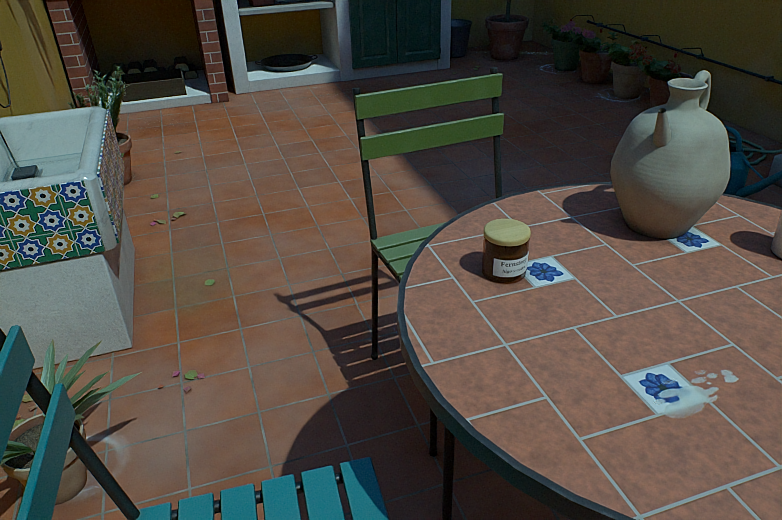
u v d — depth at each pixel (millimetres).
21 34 2927
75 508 1495
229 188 3006
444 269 1000
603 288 943
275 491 983
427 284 965
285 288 2265
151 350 1988
